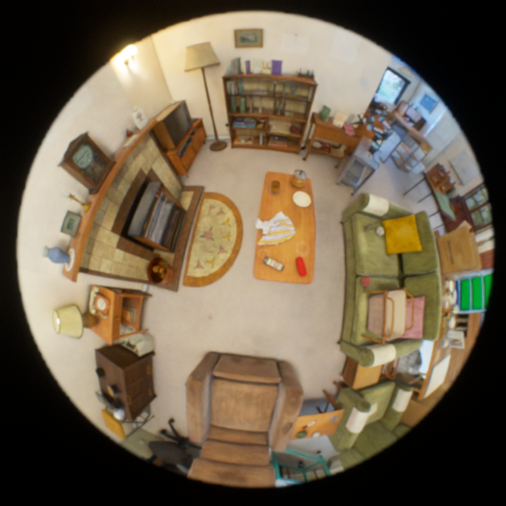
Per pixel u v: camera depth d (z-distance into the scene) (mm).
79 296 694
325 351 1251
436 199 1113
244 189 1781
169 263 1464
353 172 1623
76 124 271
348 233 1395
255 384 829
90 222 544
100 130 479
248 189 1781
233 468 269
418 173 2214
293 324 1347
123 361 795
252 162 1927
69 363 377
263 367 1003
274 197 1248
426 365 976
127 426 599
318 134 1417
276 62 779
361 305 988
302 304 1404
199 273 1475
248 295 1430
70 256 452
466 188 983
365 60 473
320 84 1010
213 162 1934
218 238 1584
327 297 1420
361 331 920
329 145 1729
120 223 871
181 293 1421
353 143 1377
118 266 887
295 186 1256
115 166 641
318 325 1338
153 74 727
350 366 1030
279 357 1247
